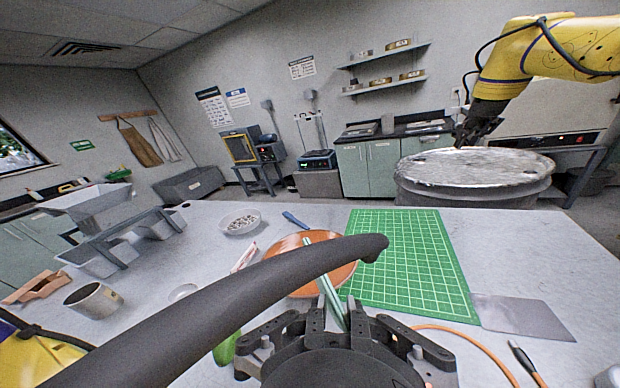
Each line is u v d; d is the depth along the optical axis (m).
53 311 0.630
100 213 0.716
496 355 0.334
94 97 2.634
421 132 1.665
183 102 3.081
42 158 2.350
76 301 0.562
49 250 1.930
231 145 2.740
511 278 0.447
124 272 0.745
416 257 0.546
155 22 1.862
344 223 0.760
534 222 0.583
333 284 0.464
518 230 0.567
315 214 0.861
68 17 1.552
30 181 2.203
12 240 1.746
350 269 0.487
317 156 2.432
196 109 3.077
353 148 1.974
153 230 0.864
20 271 1.786
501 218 0.624
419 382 0.098
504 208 0.856
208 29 2.239
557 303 0.386
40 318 0.613
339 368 0.077
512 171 0.903
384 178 2.059
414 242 0.597
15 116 2.109
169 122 3.459
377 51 1.893
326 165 2.400
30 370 0.203
